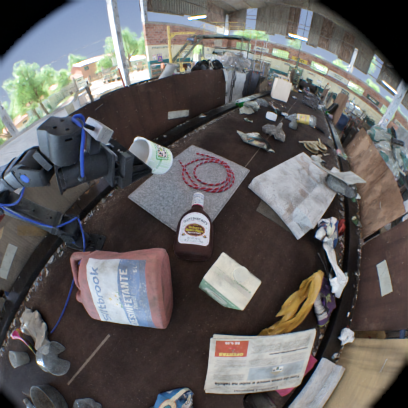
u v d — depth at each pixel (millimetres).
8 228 293
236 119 955
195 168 634
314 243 469
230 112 1033
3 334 201
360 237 445
